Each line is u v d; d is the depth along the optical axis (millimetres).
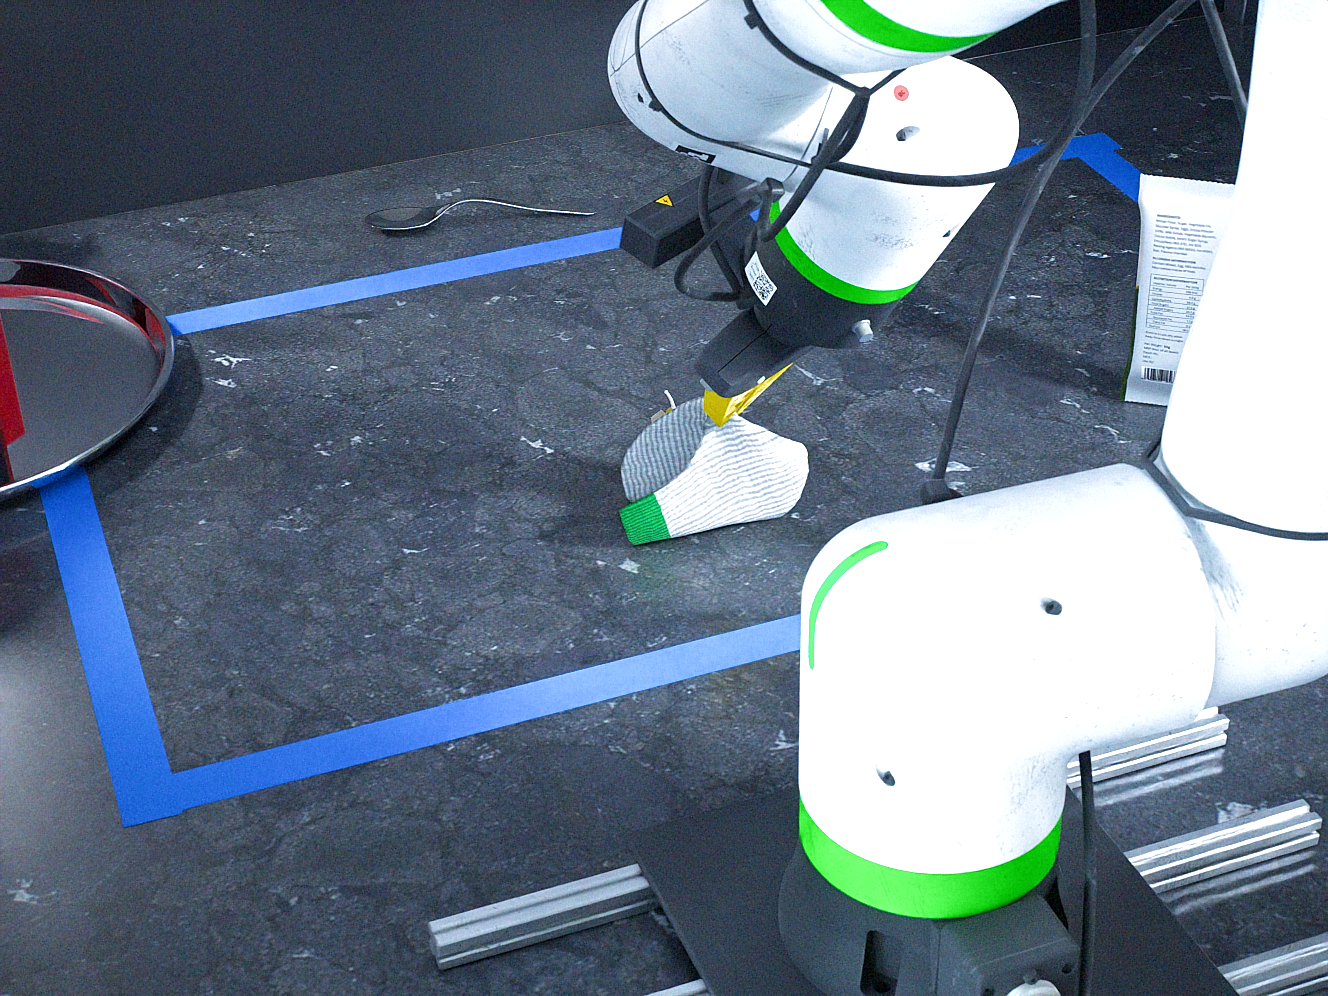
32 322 1858
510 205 1979
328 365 1792
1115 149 2080
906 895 1141
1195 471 1107
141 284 1909
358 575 1558
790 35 1034
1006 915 1142
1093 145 2087
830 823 1147
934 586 1073
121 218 2011
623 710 1432
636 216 1439
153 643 1500
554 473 1657
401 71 2045
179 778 1388
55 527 1614
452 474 1659
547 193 2032
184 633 1509
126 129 1980
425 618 1516
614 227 1975
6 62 1912
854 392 1741
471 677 1463
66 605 1537
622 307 1858
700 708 1432
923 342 1801
